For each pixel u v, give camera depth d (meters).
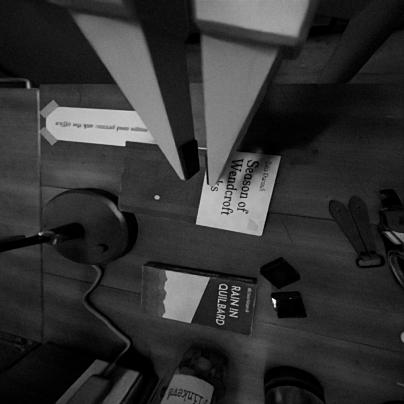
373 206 0.169
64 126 0.222
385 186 0.165
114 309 0.242
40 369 0.236
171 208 0.175
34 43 0.432
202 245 0.207
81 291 0.249
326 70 0.517
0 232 0.267
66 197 0.212
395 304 0.176
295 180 0.179
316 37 0.961
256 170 0.156
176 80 0.054
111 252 0.209
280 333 0.202
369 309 0.181
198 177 0.167
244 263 0.200
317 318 0.192
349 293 0.183
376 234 0.171
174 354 0.232
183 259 0.213
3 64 0.462
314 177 0.176
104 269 0.237
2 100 0.237
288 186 0.181
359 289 0.180
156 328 0.233
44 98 0.223
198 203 0.169
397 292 0.174
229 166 0.160
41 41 0.432
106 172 0.219
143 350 0.241
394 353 0.181
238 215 0.163
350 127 0.165
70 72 0.539
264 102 0.176
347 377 0.193
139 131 0.204
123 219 0.204
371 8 0.309
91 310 0.243
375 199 0.168
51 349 0.262
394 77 0.918
